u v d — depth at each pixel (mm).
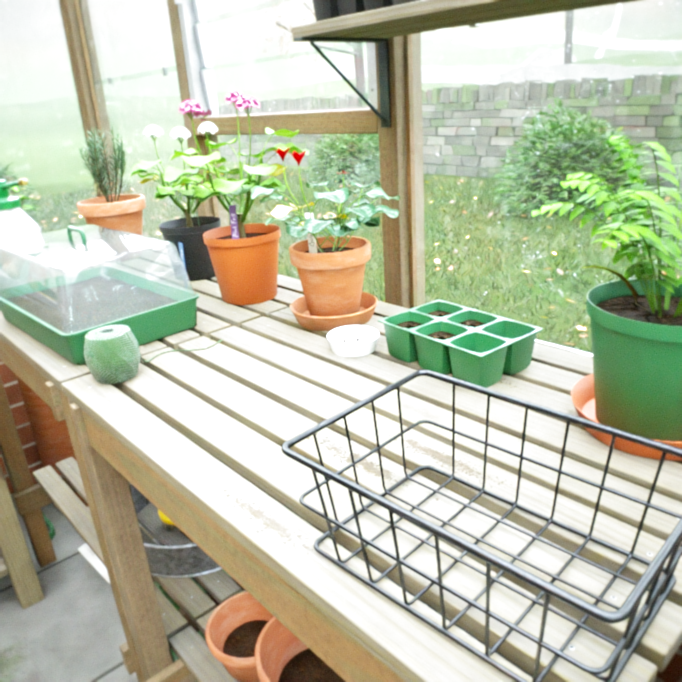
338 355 865
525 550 473
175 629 1092
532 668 390
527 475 577
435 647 399
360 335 911
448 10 666
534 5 661
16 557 1464
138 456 672
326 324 946
